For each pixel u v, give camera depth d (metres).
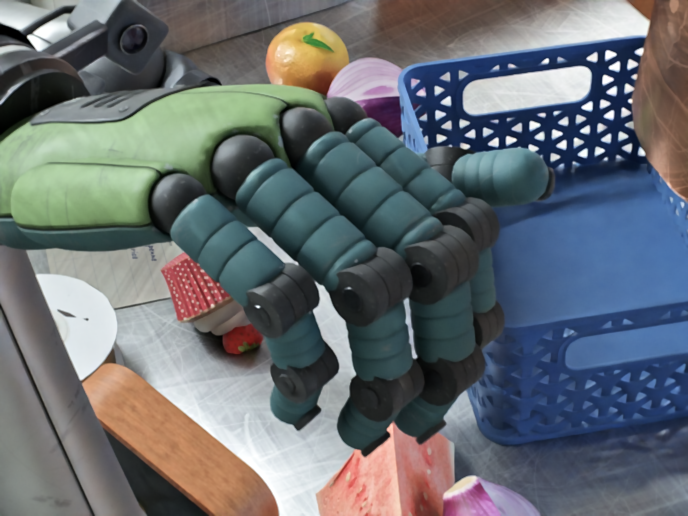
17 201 0.439
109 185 0.411
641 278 1.147
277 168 0.408
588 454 1.037
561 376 1.079
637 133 0.671
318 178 0.417
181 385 1.089
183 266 1.083
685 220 1.166
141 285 1.160
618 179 1.227
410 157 0.435
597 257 1.164
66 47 0.543
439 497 0.983
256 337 1.109
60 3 1.628
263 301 0.389
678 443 1.042
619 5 1.410
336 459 1.039
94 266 1.176
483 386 1.021
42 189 0.430
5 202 0.446
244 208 0.409
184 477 0.885
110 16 0.565
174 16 1.343
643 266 1.156
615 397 1.031
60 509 0.566
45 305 0.563
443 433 1.053
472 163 0.444
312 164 0.417
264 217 0.405
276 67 1.285
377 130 0.437
